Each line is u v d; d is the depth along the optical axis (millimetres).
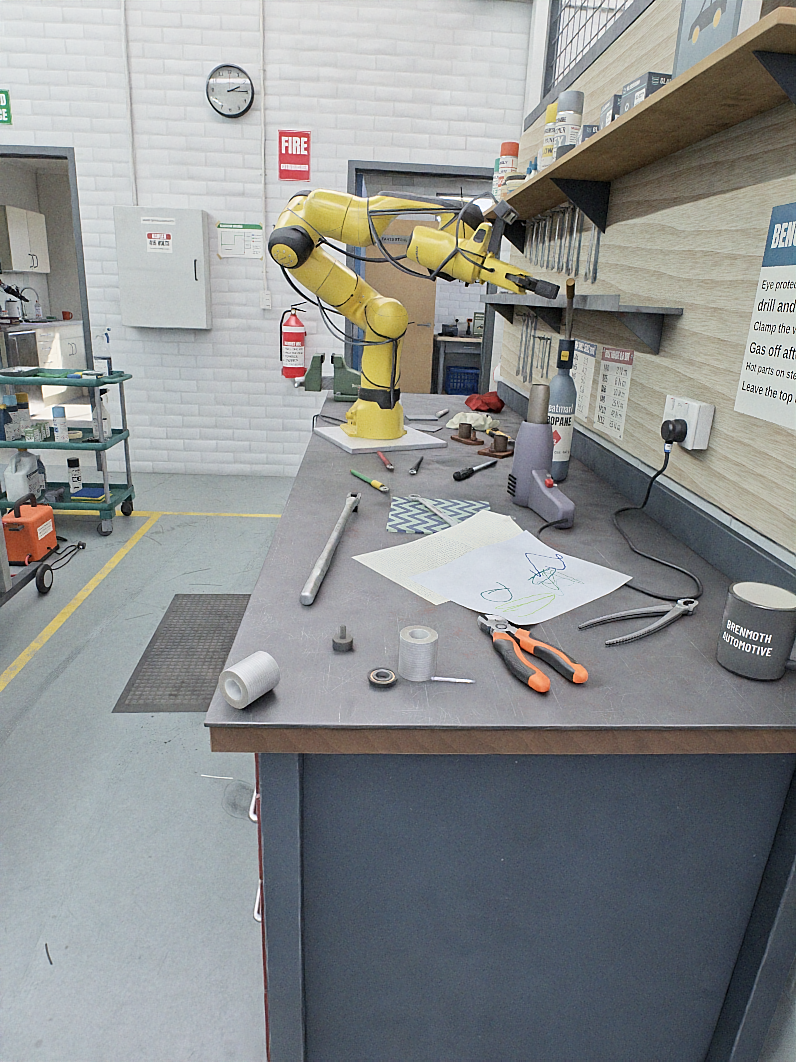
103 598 2899
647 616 923
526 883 838
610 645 836
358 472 1560
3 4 3912
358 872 819
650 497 1364
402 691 723
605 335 1629
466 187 7404
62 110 4110
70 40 3991
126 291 4319
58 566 3203
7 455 5193
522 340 2419
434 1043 929
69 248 8000
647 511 1377
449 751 685
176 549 3478
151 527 3778
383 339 1788
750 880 856
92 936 1384
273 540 1143
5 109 4088
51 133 4148
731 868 848
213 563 3323
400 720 673
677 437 1138
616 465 1551
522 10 4053
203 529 3784
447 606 927
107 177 4247
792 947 839
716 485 1103
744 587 811
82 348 7874
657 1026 941
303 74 4112
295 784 718
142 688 2244
